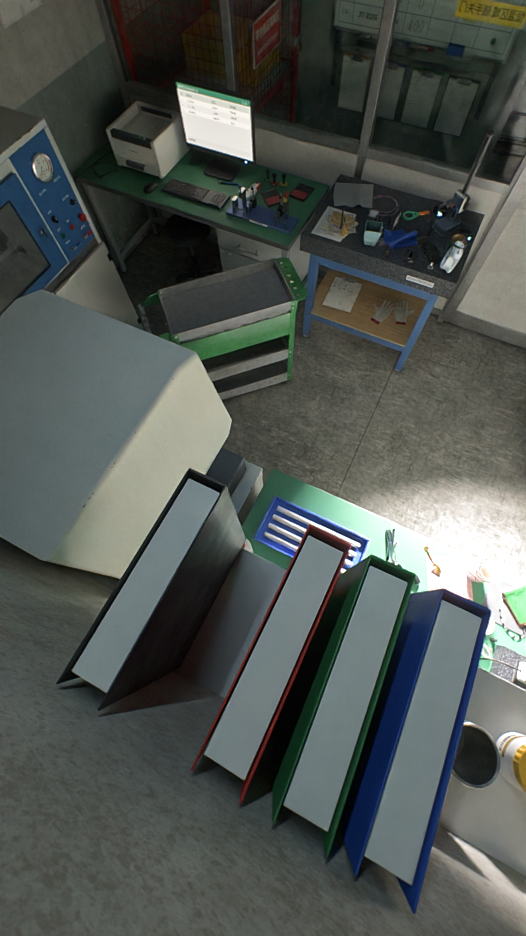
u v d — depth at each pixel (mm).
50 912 158
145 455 805
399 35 2510
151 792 272
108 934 162
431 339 2836
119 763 286
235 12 2812
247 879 237
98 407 758
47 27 2026
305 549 393
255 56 2398
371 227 2006
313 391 2679
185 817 264
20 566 771
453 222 2044
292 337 2233
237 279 2118
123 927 168
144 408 756
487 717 590
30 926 149
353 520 1506
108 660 357
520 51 2358
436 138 2908
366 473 2436
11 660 357
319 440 2532
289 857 282
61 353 811
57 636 485
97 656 358
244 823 294
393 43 2530
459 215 2117
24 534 662
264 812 326
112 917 170
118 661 357
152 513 963
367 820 310
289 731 410
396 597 374
